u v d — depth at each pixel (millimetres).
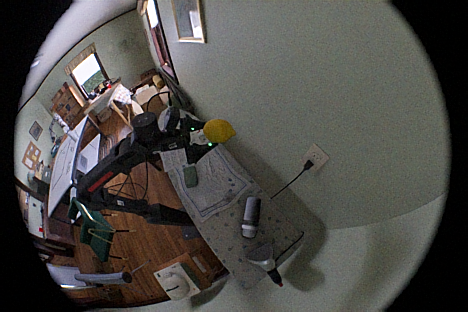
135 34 1777
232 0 209
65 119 1421
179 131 320
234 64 429
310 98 272
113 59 1852
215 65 534
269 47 268
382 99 114
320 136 307
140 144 250
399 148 108
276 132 471
